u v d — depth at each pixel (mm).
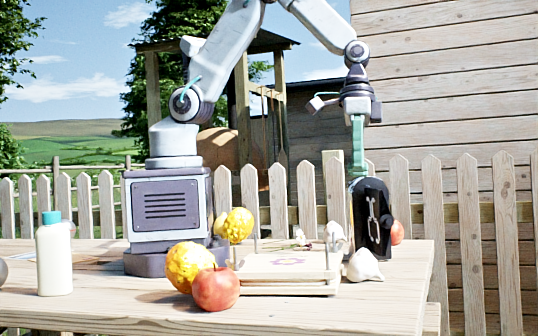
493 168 1783
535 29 2411
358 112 892
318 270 794
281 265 848
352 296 782
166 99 15142
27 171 7577
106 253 1322
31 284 991
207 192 1031
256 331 675
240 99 4151
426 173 1860
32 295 897
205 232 1002
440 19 2555
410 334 608
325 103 928
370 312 696
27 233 2502
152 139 1063
